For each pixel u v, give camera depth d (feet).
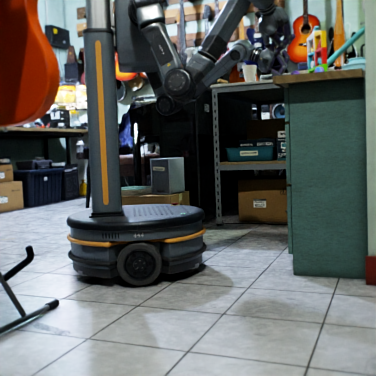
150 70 7.142
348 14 16.792
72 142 20.201
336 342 4.338
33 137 18.996
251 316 5.083
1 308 5.671
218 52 5.948
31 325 5.070
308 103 6.366
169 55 5.949
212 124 11.292
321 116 6.318
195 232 6.722
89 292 6.175
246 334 4.601
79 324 5.044
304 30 17.066
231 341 4.450
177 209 7.187
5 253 8.834
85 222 6.384
